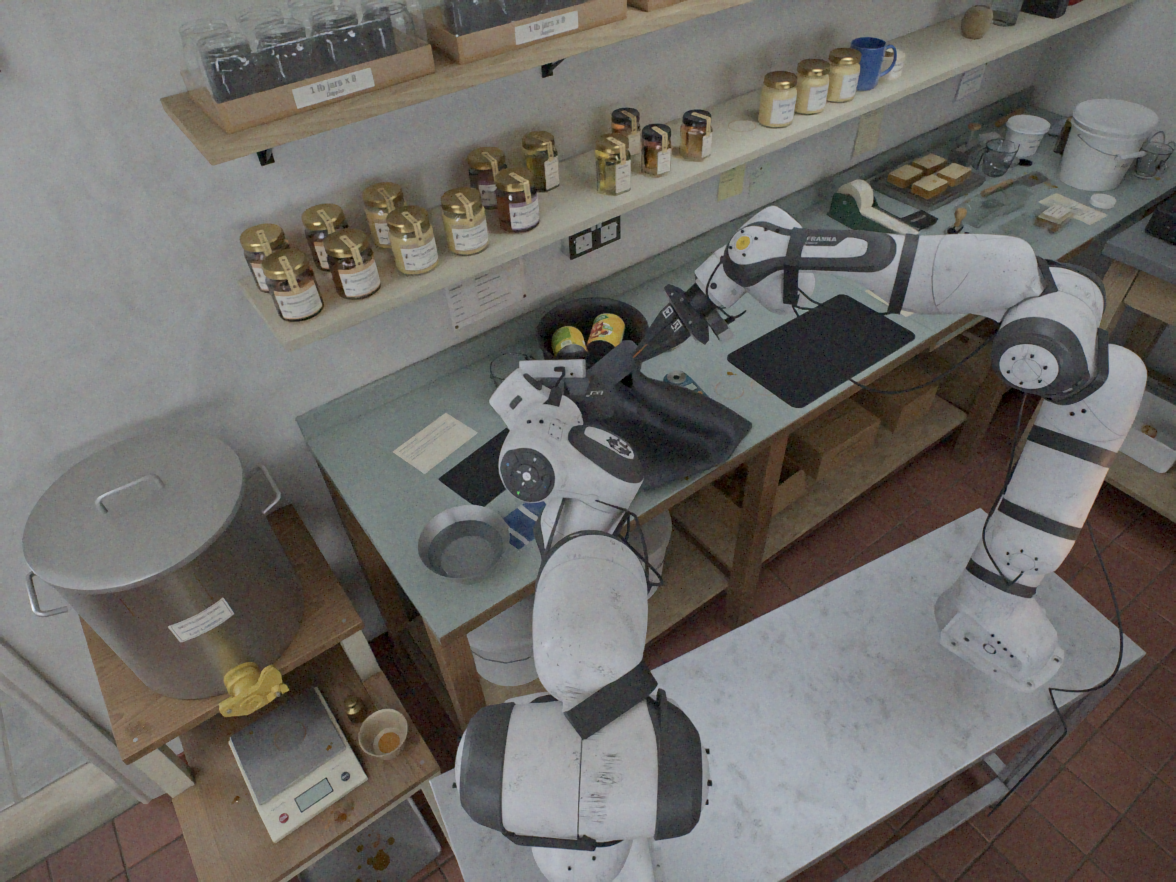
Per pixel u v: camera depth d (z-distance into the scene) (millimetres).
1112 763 1989
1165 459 2358
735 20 1725
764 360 1775
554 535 973
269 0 1169
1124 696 2113
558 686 659
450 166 1511
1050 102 2636
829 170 2250
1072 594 1485
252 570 1334
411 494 1538
